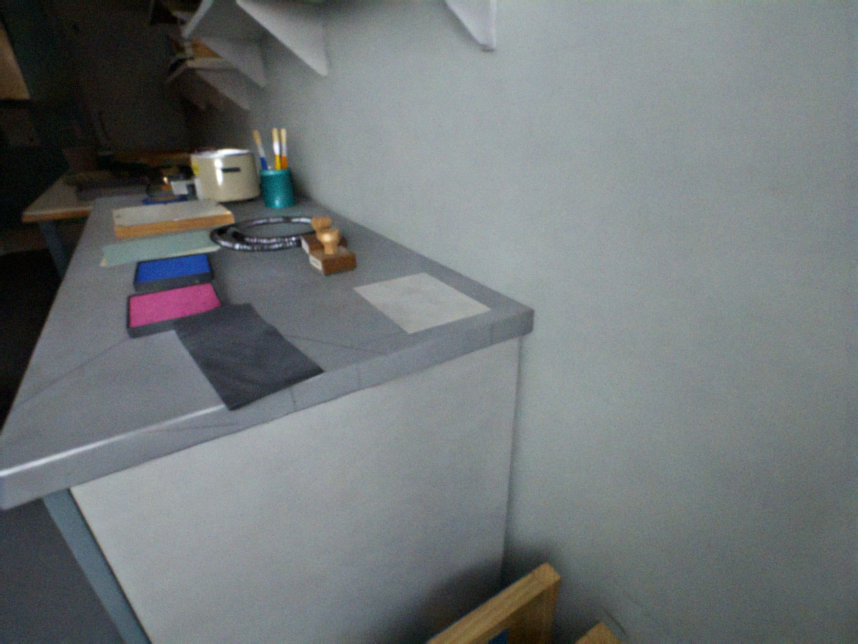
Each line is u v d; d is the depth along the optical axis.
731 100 0.340
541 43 0.477
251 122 1.745
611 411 0.522
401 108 0.756
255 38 1.350
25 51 3.641
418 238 0.819
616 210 0.450
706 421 0.423
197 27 1.157
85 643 1.062
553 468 0.644
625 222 0.444
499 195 0.597
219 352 0.485
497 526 0.763
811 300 0.328
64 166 4.032
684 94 0.368
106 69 3.414
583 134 0.460
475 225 0.659
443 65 0.630
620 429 0.517
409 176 0.790
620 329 0.482
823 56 0.290
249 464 0.456
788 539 0.385
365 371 0.478
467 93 0.600
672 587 0.510
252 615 0.538
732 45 0.331
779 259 0.339
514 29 0.504
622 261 0.458
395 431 0.549
